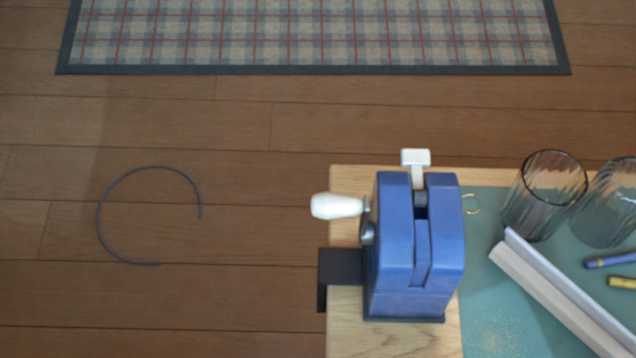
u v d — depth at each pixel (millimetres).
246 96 1755
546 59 1840
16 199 1587
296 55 1822
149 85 1764
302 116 1728
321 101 1754
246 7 1906
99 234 1540
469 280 711
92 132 1685
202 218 1574
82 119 1704
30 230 1546
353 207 576
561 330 686
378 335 678
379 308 659
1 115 1703
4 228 1547
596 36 1895
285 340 1434
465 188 767
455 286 605
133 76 1778
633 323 692
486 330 684
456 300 699
